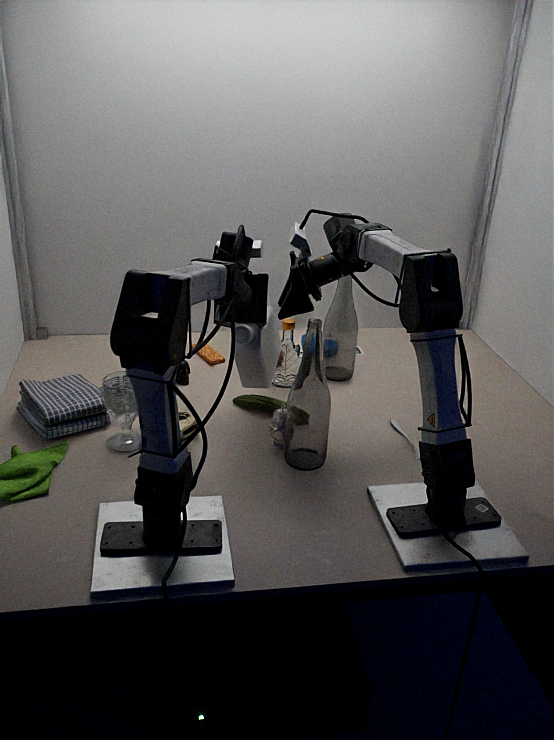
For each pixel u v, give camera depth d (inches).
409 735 63.68
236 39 65.75
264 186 72.36
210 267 43.85
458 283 46.42
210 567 43.61
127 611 42.33
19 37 62.78
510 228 72.86
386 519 48.74
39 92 65.02
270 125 69.74
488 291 78.16
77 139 67.37
